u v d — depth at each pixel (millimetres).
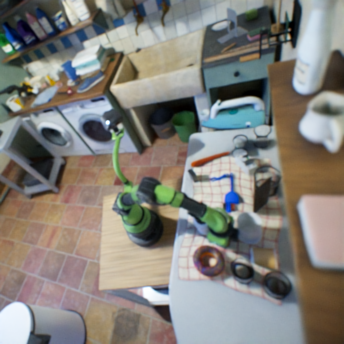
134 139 2292
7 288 2138
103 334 1539
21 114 2470
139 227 916
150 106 2429
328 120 369
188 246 808
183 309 703
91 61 1944
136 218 890
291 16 1013
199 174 966
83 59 1948
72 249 2077
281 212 742
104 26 1892
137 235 953
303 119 418
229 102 979
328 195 364
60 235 2244
